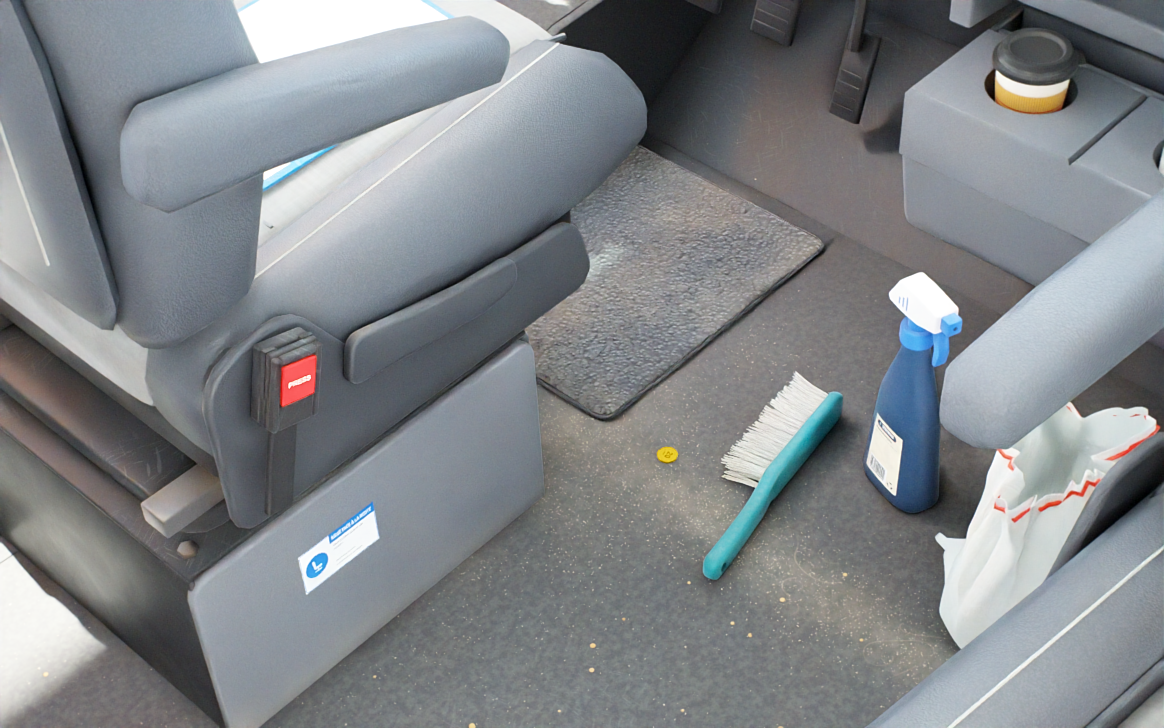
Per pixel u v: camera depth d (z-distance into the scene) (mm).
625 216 2196
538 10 2159
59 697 1709
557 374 1998
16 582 1815
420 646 1738
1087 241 1610
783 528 1831
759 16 2168
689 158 2288
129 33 1159
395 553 1713
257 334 1332
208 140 1170
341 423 1452
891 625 1737
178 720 1685
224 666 1590
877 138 2195
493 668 1716
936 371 1990
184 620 1574
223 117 1173
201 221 1278
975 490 1860
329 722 1677
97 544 1635
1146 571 1146
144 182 1163
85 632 1765
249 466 1389
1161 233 1049
